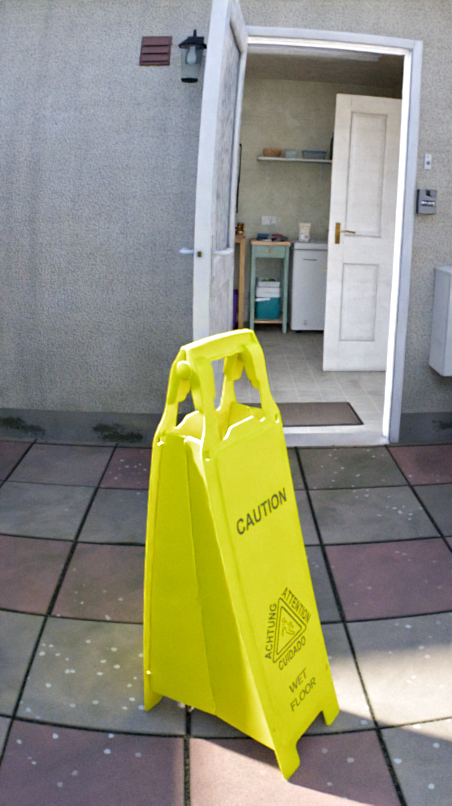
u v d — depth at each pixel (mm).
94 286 2650
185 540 1013
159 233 2672
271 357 4708
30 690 1122
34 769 871
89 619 1481
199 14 2491
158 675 1123
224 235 2526
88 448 2696
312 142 5833
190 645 1070
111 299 2681
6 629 1328
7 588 1519
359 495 2499
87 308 2662
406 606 1735
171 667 1104
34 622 1397
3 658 1206
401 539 2156
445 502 2469
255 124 5676
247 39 2541
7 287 2548
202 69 2555
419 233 2936
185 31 2496
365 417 3478
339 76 5431
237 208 5806
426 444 3116
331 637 1563
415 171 2852
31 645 1295
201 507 978
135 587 1685
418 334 3039
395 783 1028
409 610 1715
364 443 3075
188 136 2610
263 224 5889
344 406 3633
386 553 2049
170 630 1077
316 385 4047
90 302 2660
